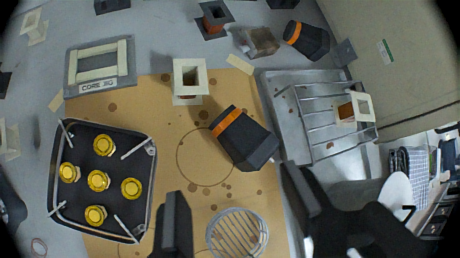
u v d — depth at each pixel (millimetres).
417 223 1742
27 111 233
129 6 315
